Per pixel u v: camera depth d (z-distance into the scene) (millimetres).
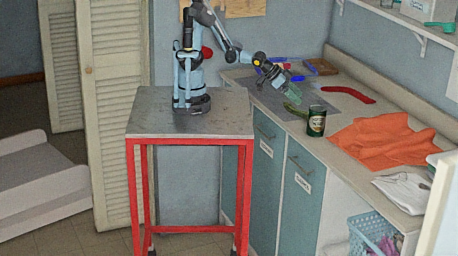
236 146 2956
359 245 2323
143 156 2747
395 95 2669
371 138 2336
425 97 2541
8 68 4792
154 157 3038
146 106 2391
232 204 3181
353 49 2909
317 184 2348
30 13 4622
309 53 3067
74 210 3379
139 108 2372
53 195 3456
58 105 4075
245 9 2733
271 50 2950
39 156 3798
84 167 3519
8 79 4835
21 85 4902
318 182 2337
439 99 2467
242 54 2190
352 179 2100
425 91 2531
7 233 3134
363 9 2754
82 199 3384
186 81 2136
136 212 2394
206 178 3212
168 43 2667
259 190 2839
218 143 2246
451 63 2347
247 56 2188
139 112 2341
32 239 3186
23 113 4452
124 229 3319
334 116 2521
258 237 2979
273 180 2682
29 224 3208
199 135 2217
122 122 2963
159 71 2727
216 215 3391
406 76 2615
